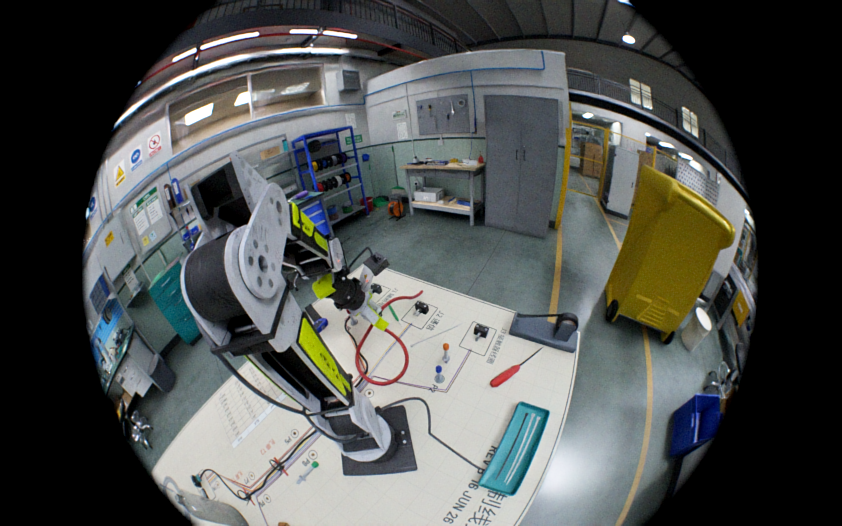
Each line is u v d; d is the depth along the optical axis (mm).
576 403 904
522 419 320
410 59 3420
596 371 1024
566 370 383
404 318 587
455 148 2909
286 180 2525
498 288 1860
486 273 2053
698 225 424
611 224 2768
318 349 169
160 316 1159
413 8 3536
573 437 736
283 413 356
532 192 2250
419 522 177
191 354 1317
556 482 549
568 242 2380
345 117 2974
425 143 3118
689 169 790
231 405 340
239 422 306
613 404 784
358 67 2633
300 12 830
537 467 231
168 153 836
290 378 191
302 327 152
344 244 2898
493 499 200
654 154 2043
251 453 248
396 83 2631
